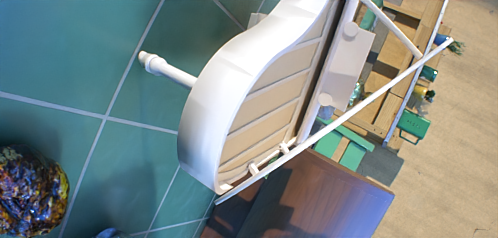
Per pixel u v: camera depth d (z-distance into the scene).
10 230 0.116
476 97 1.853
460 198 1.818
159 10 0.167
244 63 0.119
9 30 0.105
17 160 0.113
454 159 1.873
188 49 0.204
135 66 0.173
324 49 0.190
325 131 0.107
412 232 1.923
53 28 0.121
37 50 0.120
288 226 0.289
